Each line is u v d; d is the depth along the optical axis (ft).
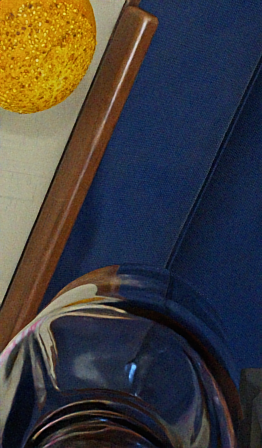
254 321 3.404
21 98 1.623
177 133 3.316
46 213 1.886
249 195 3.465
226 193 3.534
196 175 3.465
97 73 1.835
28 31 1.559
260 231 3.423
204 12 3.115
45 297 3.292
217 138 3.439
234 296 3.473
